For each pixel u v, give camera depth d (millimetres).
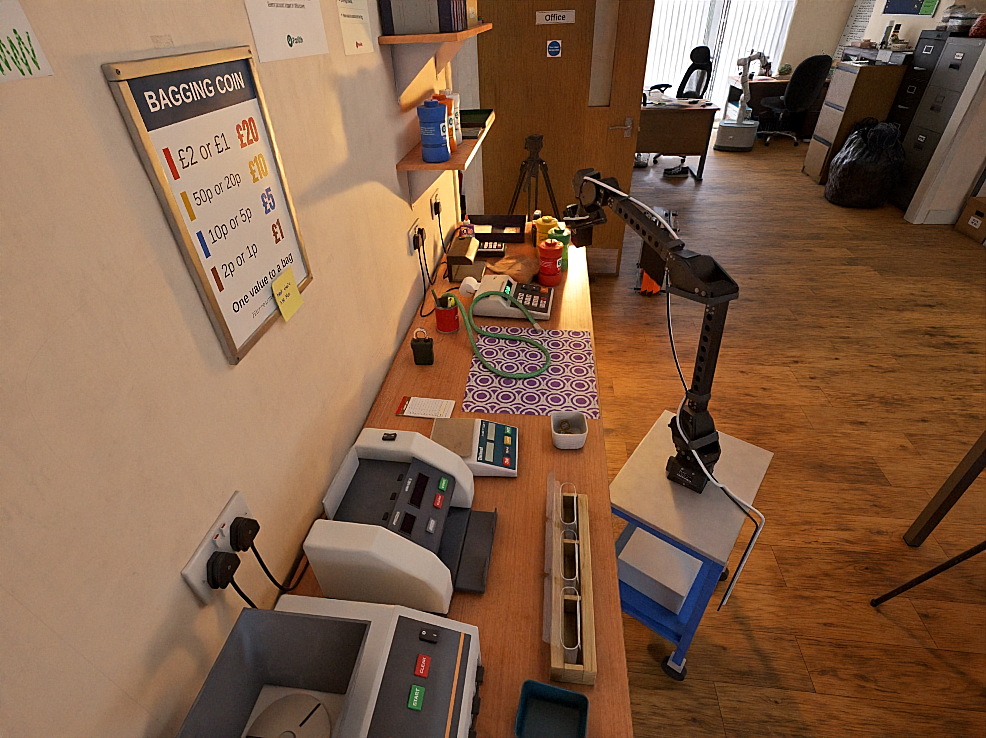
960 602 1624
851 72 4682
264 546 881
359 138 1234
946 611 1602
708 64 5643
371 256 1350
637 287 3491
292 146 920
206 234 690
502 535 1004
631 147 3104
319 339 1061
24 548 469
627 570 1456
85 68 511
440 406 1329
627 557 1453
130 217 572
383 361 1485
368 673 642
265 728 594
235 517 778
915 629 1562
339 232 1139
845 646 1530
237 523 770
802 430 2289
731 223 4394
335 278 1128
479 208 3554
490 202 3464
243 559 819
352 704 614
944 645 1520
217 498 747
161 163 606
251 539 787
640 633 1586
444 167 1507
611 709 749
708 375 1155
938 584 1676
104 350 546
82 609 532
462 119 2071
